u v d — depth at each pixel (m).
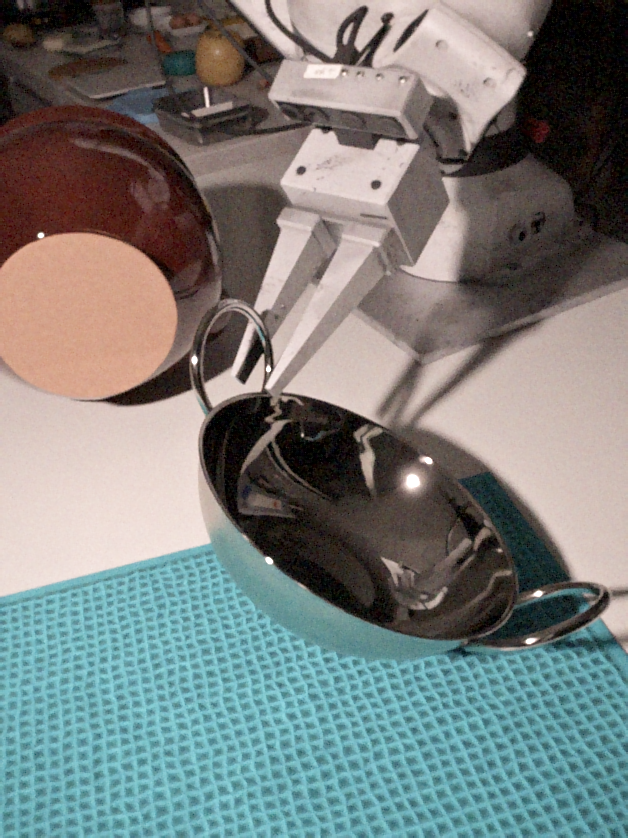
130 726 0.463
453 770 0.426
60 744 0.457
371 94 0.438
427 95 0.441
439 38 0.435
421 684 0.470
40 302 0.606
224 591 0.540
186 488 0.635
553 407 0.682
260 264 0.956
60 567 0.575
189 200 0.654
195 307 0.672
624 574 0.529
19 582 0.567
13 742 0.461
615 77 3.274
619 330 0.773
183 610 0.530
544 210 0.865
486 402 0.696
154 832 0.412
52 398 0.756
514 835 0.396
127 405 0.736
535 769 0.423
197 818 0.416
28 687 0.490
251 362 0.478
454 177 0.806
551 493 0.597
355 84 0.445
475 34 0.436
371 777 0.427
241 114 1.340
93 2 2.088
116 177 0.614
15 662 0.506
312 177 0.483
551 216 0.877
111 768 0.443
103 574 0.562
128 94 1.609
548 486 0.603
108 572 0.563
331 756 0.438
